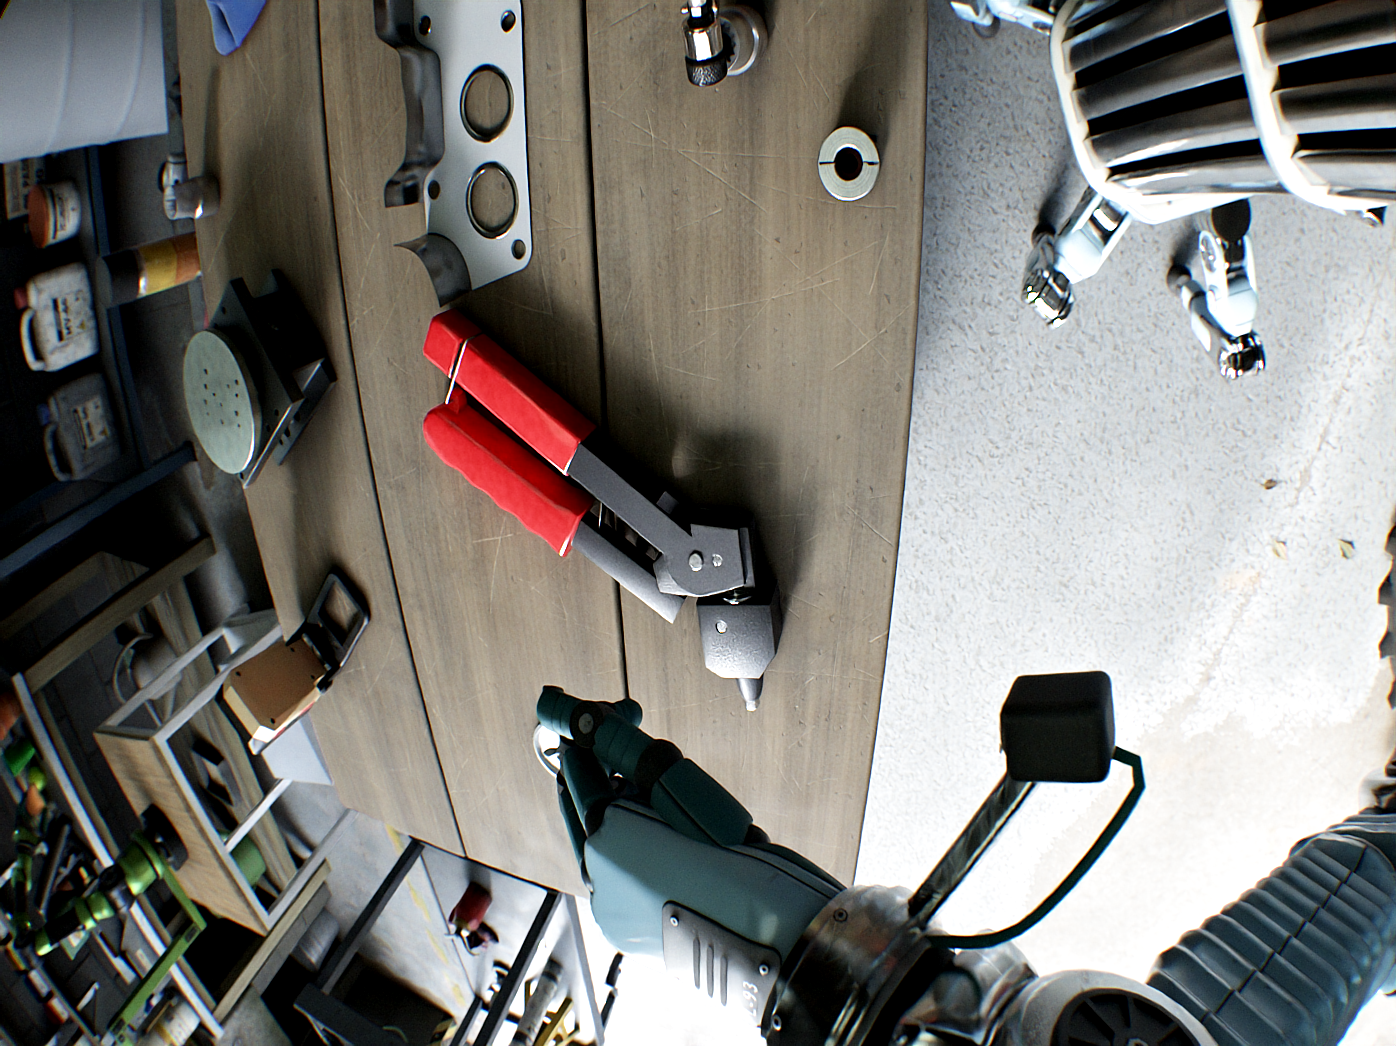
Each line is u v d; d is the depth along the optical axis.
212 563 1.974
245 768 2.092
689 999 2.031
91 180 1.261
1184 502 1.020
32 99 0.796
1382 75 0.214
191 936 1.310
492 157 0.363
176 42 0.692
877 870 1.556
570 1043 1.803
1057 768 0.131
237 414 0.423
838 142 0.281
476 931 1.661
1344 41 0.233
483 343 0.398
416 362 0.436
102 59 0.919
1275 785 1.141
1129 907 1.381
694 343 0.375
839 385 0.359
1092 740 0.124
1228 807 1.199
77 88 0.896
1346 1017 0.123
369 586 0.538
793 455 0.383
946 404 1.103
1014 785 0.139
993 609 1.215
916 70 0.286
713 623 0.408
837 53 0.294
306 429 0.494
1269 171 0.380
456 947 1.788
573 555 0.457
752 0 0.294
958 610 1.238
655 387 0.392
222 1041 1.916
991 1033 0.131
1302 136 0.334
